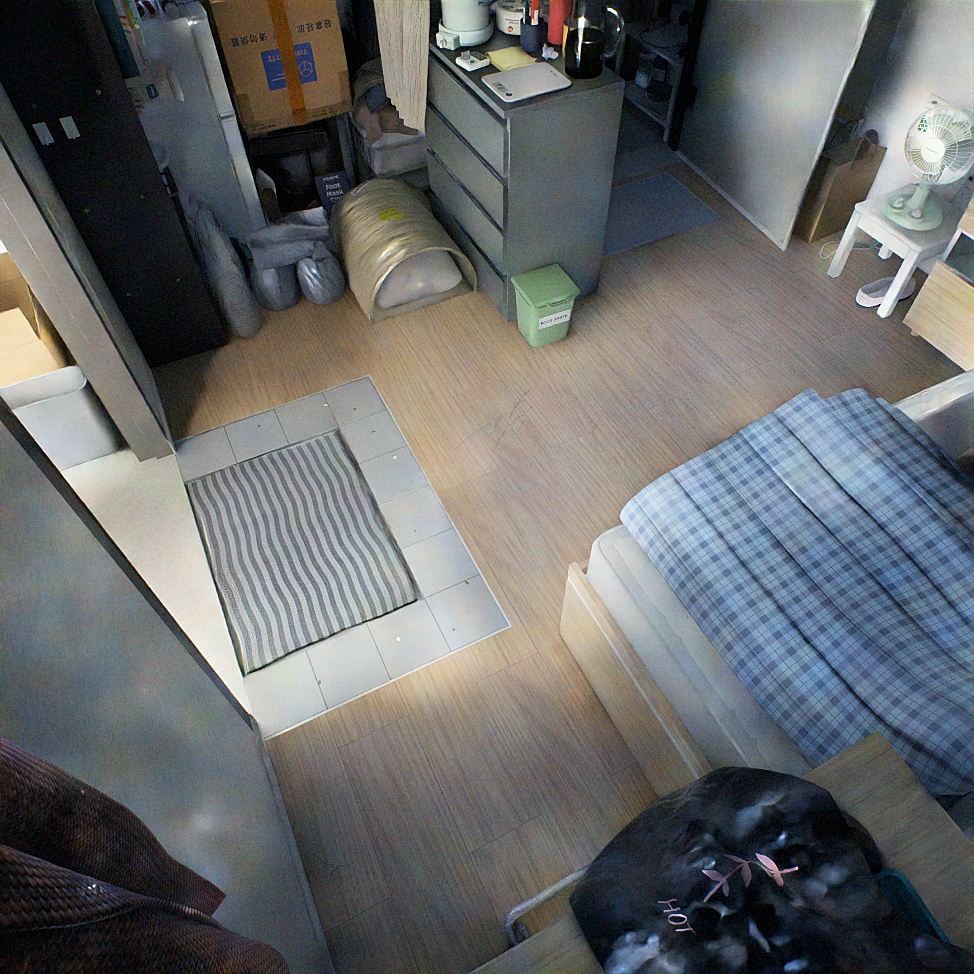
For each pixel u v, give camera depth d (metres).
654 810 0.768
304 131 2.995
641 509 1.383
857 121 2.660
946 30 2.389
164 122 2.351
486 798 1.639
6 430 0.824
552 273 2.455
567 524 2.087
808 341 2.543
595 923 0.670
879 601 1.180
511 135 2.077
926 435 1.457
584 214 2.415
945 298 2.343
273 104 2.508
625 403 2.373
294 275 2.614
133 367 2.116
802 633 1.192
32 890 0.283
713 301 2.680
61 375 2.094
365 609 1.934
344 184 2.968
